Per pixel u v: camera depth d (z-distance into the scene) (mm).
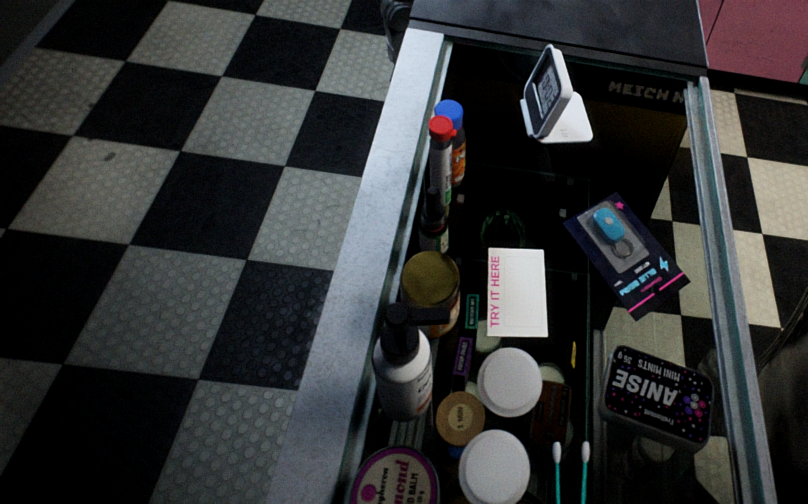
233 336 1454
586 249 599
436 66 725
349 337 510
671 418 491
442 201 569
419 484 430
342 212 1706
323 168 1785
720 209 659
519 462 468
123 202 1618
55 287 1456
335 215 1697
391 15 1664
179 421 1326
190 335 1439
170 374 1381
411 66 714
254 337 1460
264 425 1348
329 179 1765
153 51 1951
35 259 1489
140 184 1658
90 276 1485
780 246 1880
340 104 1943
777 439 900
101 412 1313
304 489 438
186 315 1466
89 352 1381
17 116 1725
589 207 631
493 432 481
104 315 1435
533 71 690
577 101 720
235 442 1319
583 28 809
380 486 426
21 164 1637
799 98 2325
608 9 844
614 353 516
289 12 2161
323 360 495
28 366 1344
